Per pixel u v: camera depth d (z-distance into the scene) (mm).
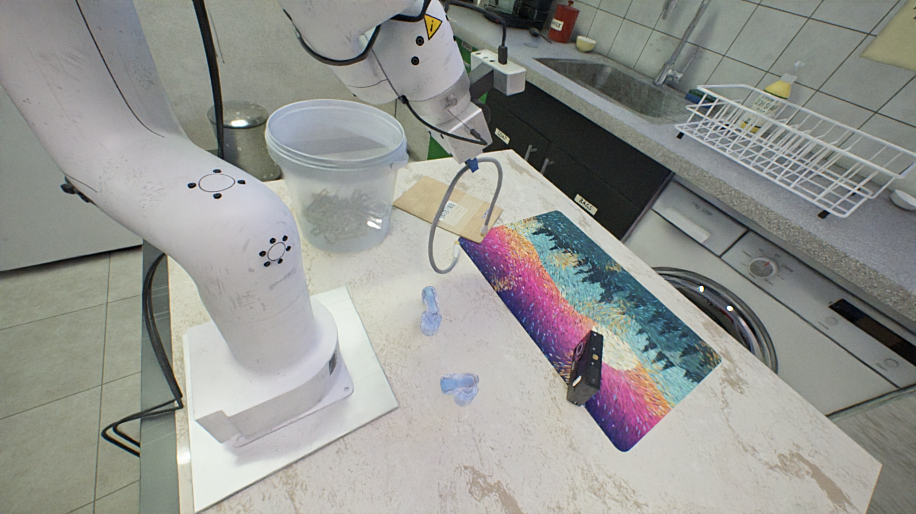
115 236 1244
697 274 906
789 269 733
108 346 1071
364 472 361
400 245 617
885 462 668
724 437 474
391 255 594
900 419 635
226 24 1447
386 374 441
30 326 1067
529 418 438
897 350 632
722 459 451
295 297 288
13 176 989
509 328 533
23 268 1196
